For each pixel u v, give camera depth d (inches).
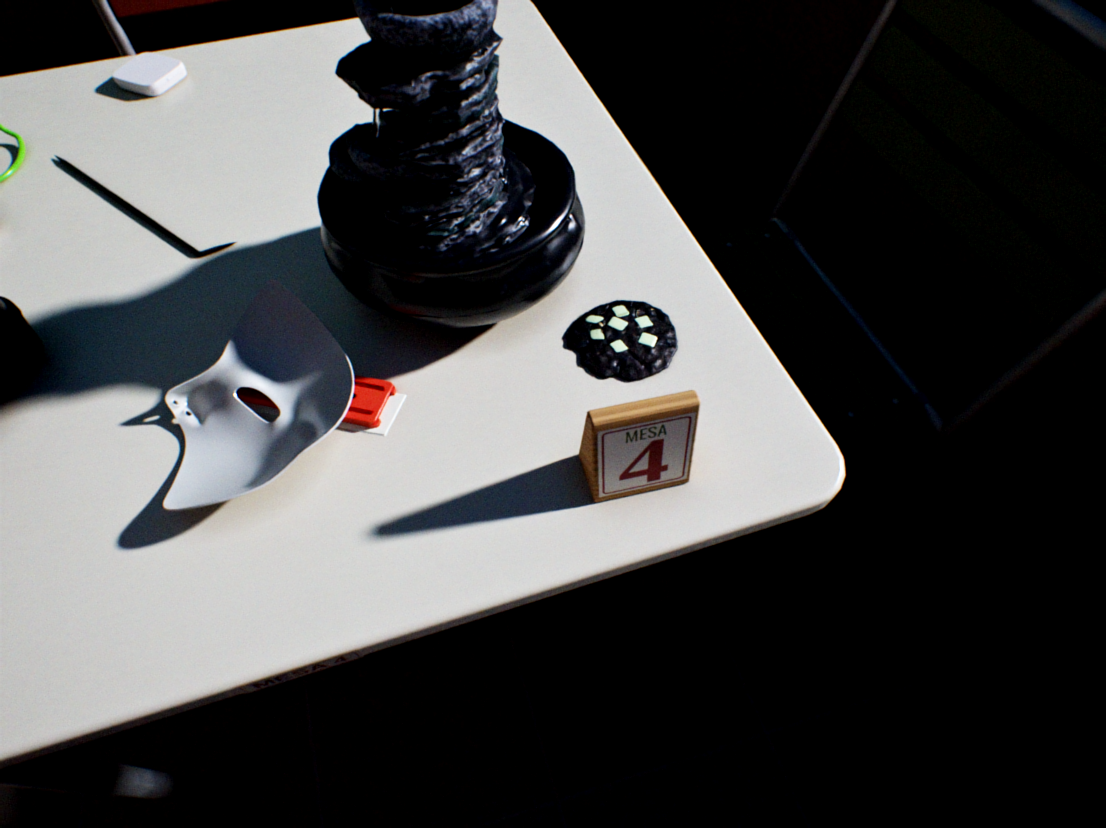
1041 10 27.29
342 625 17.76
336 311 23.62
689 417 17.54
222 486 19.42
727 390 21.69
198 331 23.18
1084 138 26.74
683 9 65.14
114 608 18.04
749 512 19.40
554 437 20.80
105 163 28.06
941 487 48.60
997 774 41.42
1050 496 39.65
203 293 24.12
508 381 21.95
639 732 42.87
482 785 41.34
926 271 44.17
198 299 23.97
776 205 43.13
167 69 30.68
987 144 30.28
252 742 42.73
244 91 30.74
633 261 24.81
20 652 17.44
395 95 16.20
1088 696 41.05
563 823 40.23
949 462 47.08
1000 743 42.34
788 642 45.79
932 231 42.72
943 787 41.07
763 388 21.72
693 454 20.44
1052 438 38.40
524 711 43.59
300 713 43.63
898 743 42.39
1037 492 40.48
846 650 45.47
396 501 19.67
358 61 16.50
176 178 27.52
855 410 34.94
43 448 20.72
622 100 79.24
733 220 67.25
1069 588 40.17
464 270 19.22
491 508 19.53
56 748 16.71
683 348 22.62
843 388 35.69
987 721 43.03
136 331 23.20
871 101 35.43
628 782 41.36
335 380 20.44
